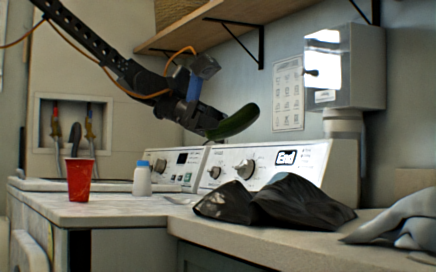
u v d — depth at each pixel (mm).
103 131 2609
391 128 1430
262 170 1551
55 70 2463
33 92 2415
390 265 558
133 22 2636
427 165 1310
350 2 1600
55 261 1080
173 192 1921
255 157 1613
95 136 2534
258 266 827
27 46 2440
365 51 1422
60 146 2543
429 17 1317
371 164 1496
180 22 2079
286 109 1887
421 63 1339
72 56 2500
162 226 1117
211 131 1209
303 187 1053
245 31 2148
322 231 863
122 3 2614
